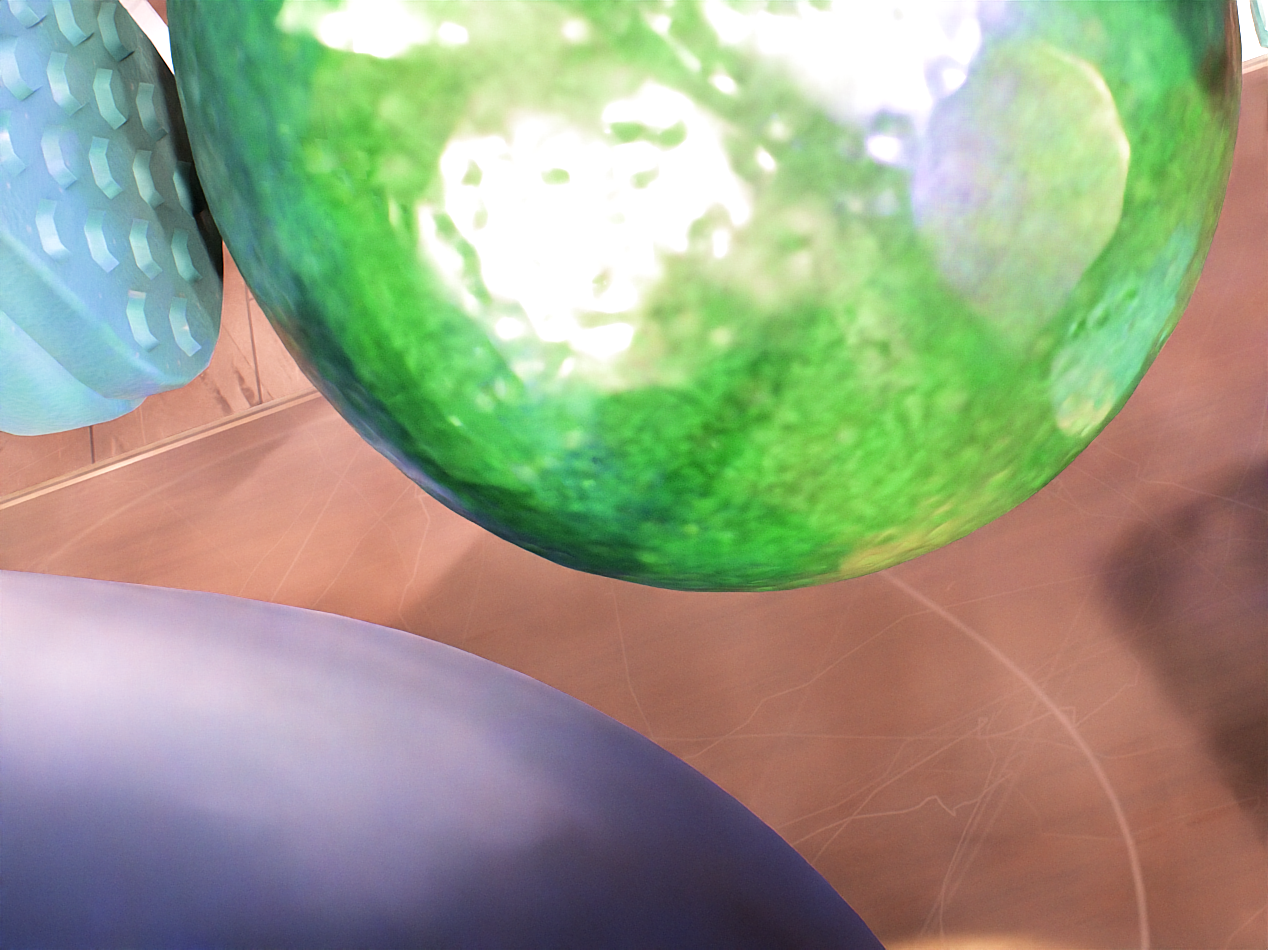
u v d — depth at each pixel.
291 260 0.099
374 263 0.095
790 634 0.267
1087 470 0.272
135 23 0.111
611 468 0.100
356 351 0.100
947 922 0.247
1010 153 0.097
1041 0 0.096
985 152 0.096
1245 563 0.263
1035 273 0.100
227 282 1.438
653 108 0.090
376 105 0.091
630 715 0.265
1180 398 0.275
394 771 0.149
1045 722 0.257
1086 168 0.100
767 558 0.107
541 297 0.094
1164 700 0.256
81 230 0.100
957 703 0.260
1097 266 0.103
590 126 0.090
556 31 0.089
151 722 0.132
